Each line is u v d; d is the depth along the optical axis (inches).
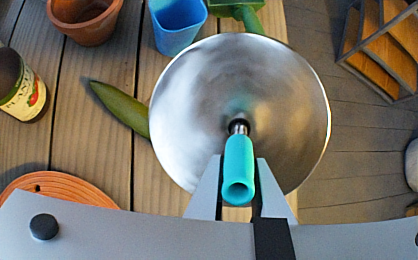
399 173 57.56
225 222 2.01
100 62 15.92
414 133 60.73
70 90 15.36
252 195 3.74
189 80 5.92
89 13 16.02
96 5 15.78
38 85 12.89
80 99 15.38
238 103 5.95
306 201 52.18
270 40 5.50
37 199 2.04
